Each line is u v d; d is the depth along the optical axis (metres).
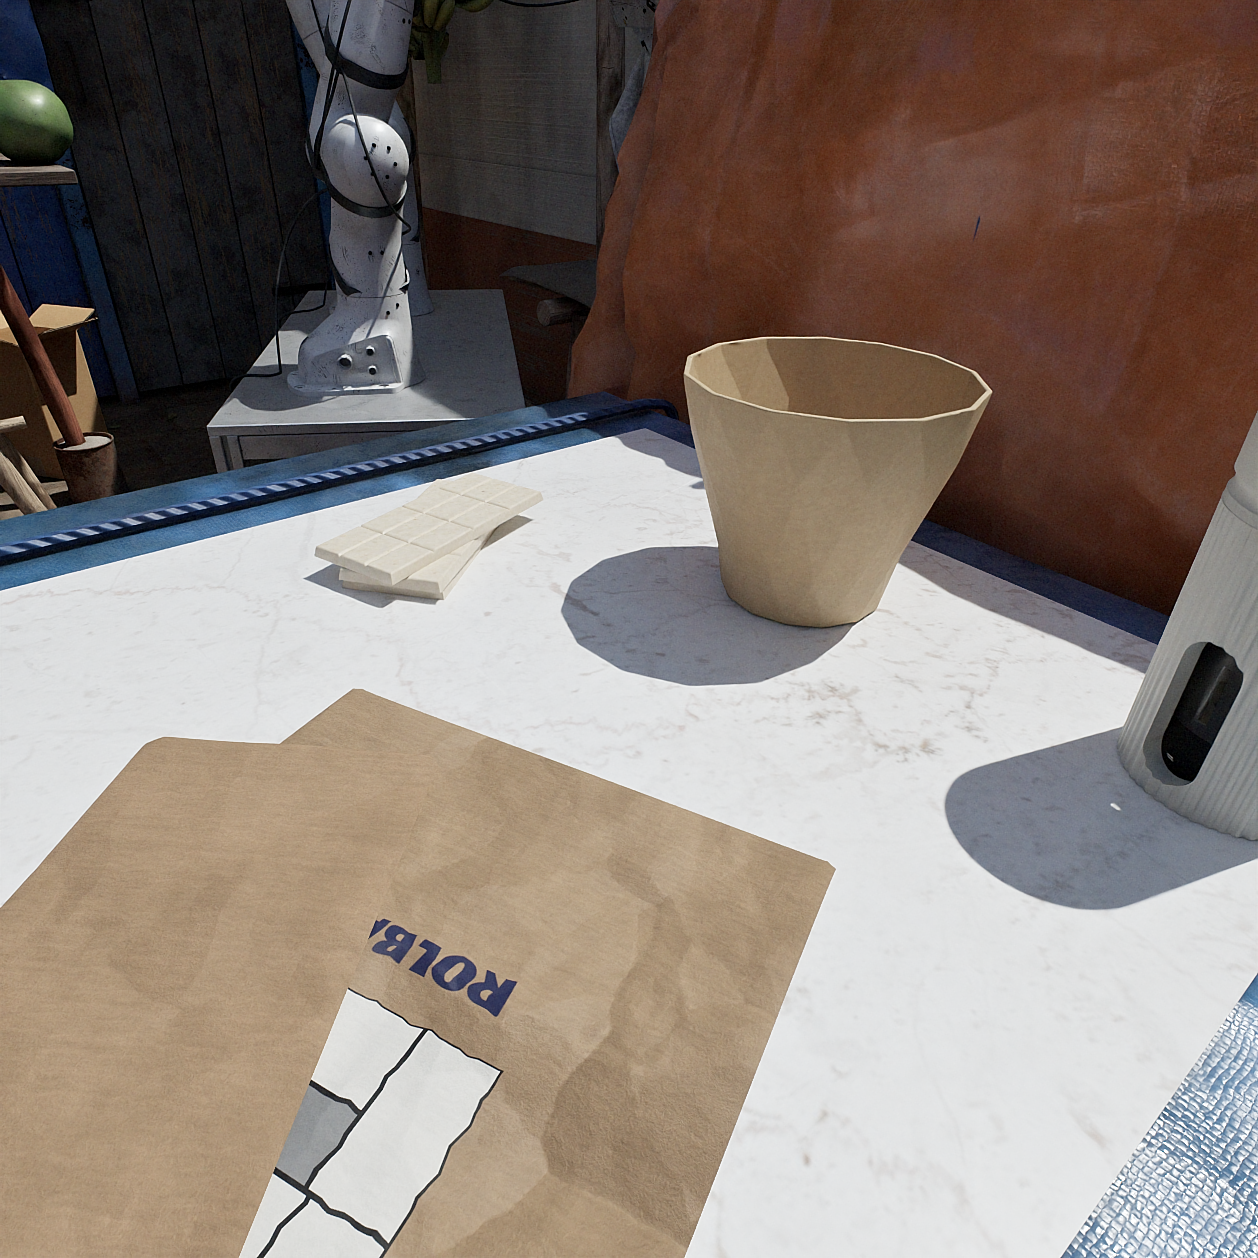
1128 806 0.352
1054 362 0.584
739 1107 0.242
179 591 0.482
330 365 1.360
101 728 0.379
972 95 0.557
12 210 2.842
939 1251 0.214
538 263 2.506
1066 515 0.592
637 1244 0.213
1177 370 0.515
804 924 0.296
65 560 0.515
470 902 0.301
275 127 3.170
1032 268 0.582
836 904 0.306
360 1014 0.264
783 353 0.498
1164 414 0.520
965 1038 0.263
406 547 0.491
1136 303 0.536
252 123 3.119
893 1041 0.262
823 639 0.455
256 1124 0.234
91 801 0.341
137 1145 0.229
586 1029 0.261
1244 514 0.303
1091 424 0.564
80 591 0.480
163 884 0.303
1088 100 0.519
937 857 0.326
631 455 0.679
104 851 0.316
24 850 0.318
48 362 2.298
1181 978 0.283
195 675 0.414
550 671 0.424
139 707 0.392
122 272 3.064
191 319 3.265
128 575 0.496
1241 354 0.484
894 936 0.294
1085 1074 0.254
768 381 0.502
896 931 0.296
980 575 0.520
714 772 0.364
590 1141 0.234
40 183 1.386
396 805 0.339
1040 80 0.532
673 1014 0.266
